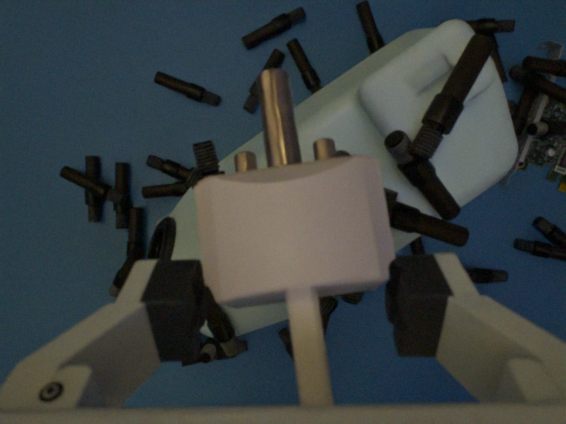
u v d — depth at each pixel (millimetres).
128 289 92
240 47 354
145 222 361
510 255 362
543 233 355
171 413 57
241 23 353
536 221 353
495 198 360
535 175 358
